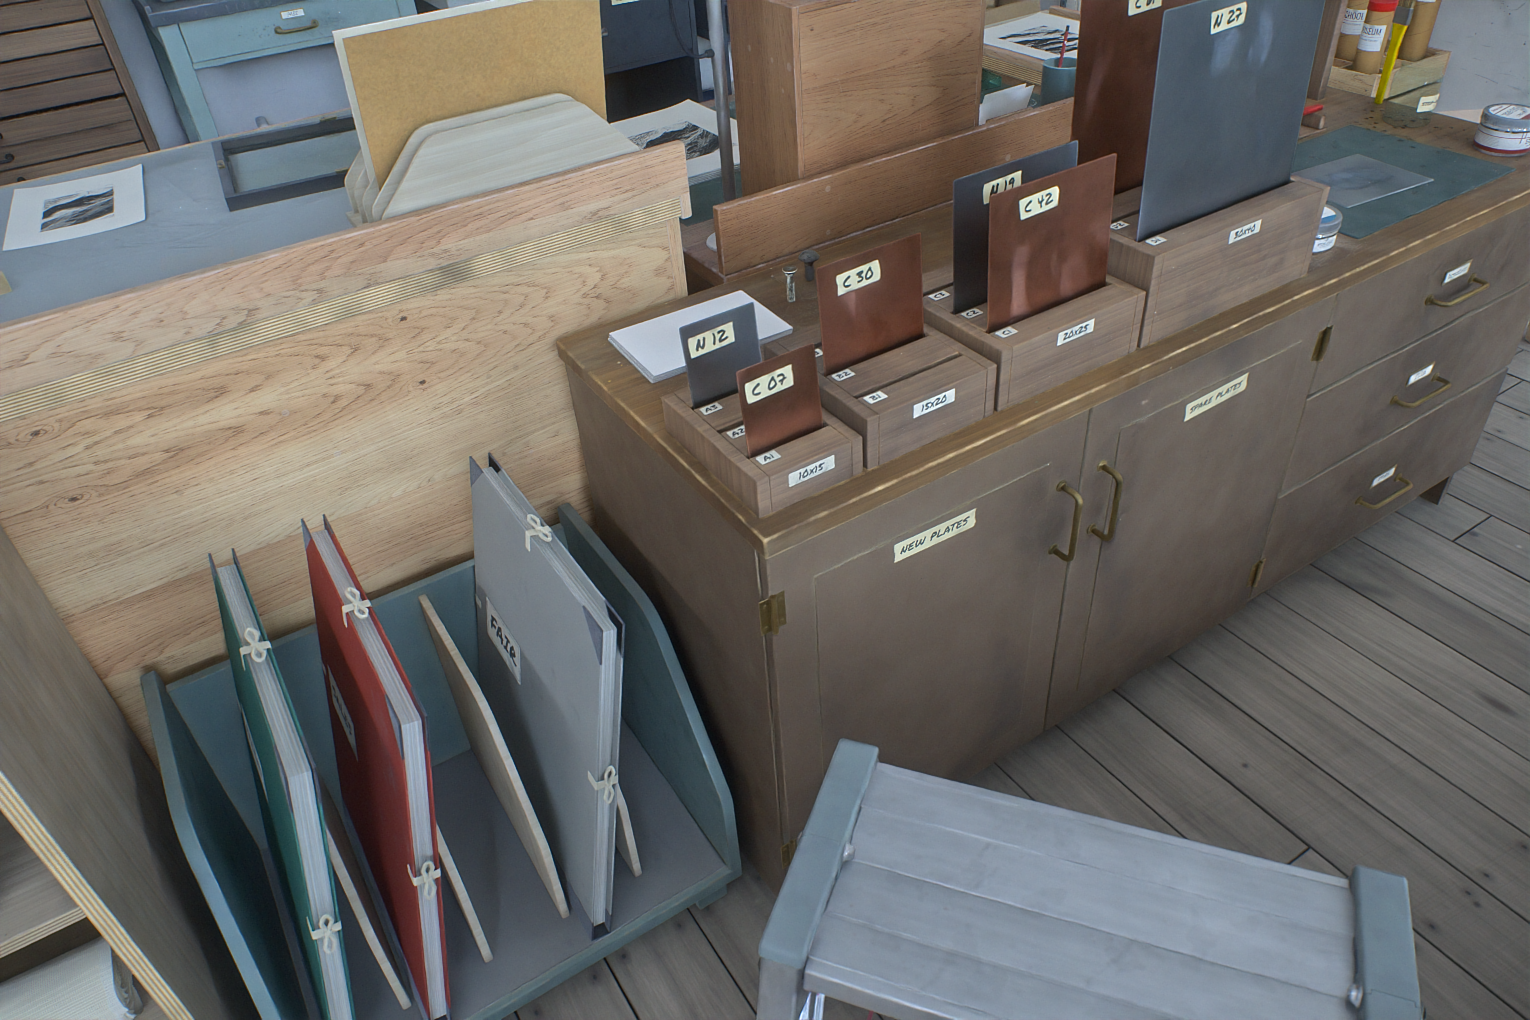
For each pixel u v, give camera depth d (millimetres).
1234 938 756
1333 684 1901
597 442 1539
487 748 1522
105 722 1309
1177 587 1735
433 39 1330
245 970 1220
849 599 1274
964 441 1250
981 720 1598
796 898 782
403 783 1152
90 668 1355
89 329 1216
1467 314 1843
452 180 1400
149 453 1324
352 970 1474
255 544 1460
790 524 1147
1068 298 1336
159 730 1318
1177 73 1255
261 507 1439
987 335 1273
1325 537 1974
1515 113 1802
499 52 1387
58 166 2849
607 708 1284
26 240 1554
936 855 824
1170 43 1226
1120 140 1434
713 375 1253
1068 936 765
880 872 815
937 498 1275
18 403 1214
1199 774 1768
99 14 2734
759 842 1598
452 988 1444
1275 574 1932
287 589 1520
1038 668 1621
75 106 2791
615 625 1227
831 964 761
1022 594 1483
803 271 1634
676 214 1558
